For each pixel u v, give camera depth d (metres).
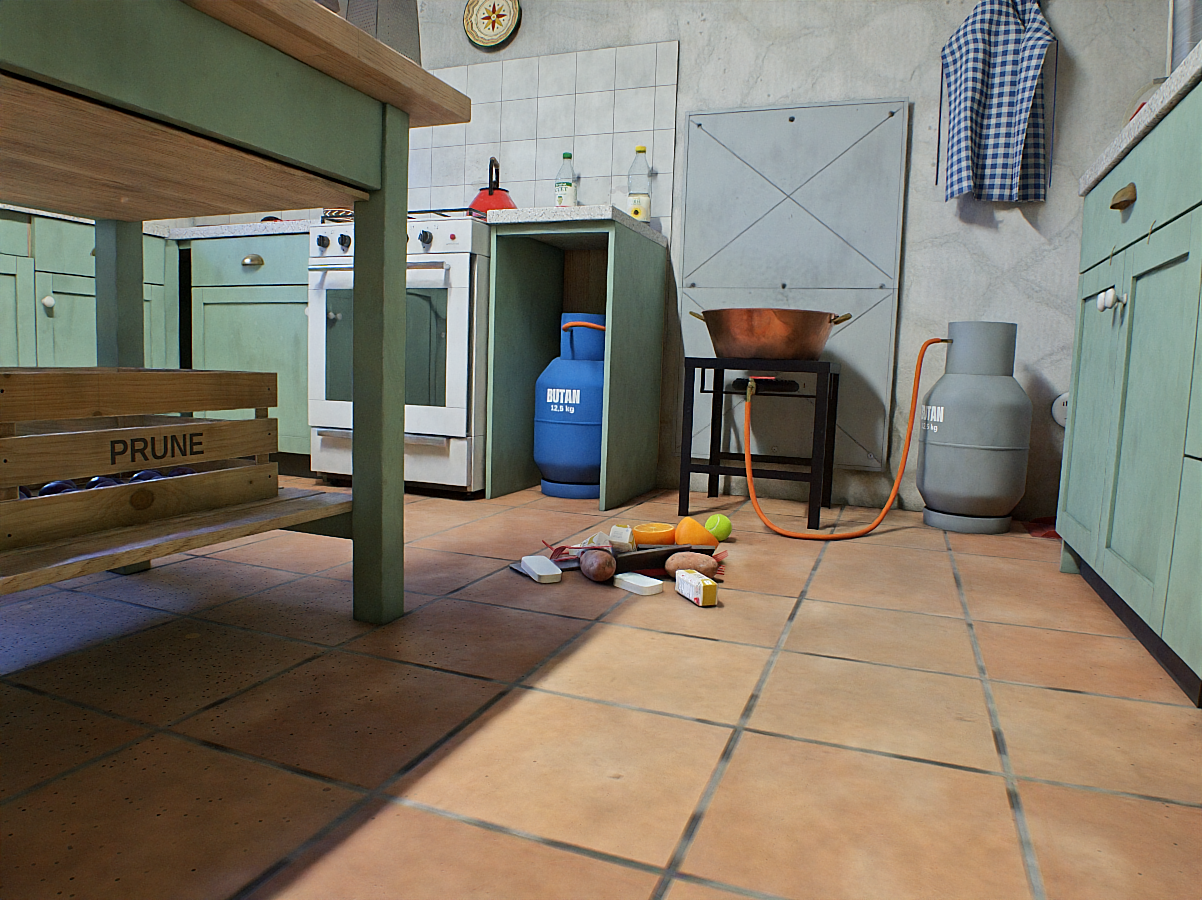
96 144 0.885
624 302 2.364
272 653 1.117
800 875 0.658
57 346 2.430
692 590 1.433
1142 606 1.103
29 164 0.980
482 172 2.961
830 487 2.502
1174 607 0.975
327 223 2.595
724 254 2.650
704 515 2.325
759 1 2.553
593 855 0.680
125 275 1.423
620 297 2.328
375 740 0.873
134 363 1.456
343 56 0.988
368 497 1.243
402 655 1.133
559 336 2.869
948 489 2.178
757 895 0.631
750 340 2.217
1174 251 1.068
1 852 0.629
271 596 1.384
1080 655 1.213
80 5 0.722
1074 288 2.308
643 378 2.589
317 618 1.278
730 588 1.550
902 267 2.479
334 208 2.919
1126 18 2.186
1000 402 2.107
